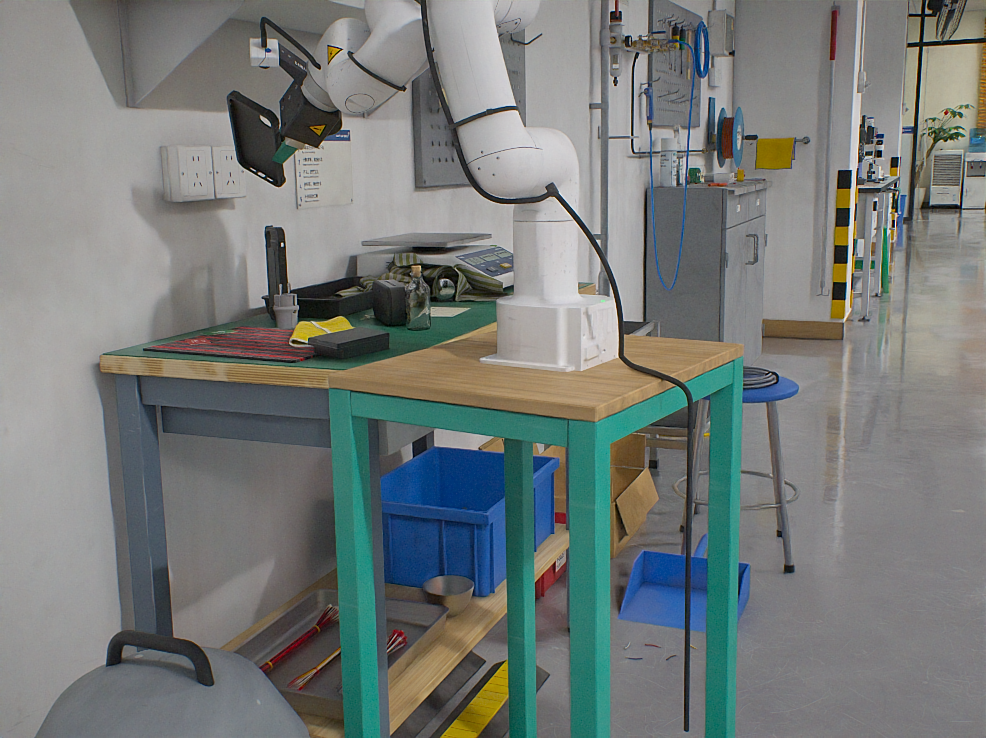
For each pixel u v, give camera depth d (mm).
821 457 3785
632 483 3000
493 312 1917
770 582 2710
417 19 1347
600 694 1178
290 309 1770
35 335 1500
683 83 4863
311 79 1456
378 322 1828
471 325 1777
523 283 1333
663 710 2104
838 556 2874
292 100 1509
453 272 2077
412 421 1247
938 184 17796
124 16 1619
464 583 2009
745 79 5996
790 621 2487
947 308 7123
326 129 1519
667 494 3410
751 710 2100
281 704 1350
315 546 2210
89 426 1604
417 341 1635
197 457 1841
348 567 1340
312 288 2063
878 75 10607
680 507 3285
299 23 1938
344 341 1500
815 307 6075
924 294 7803
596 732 1179
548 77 3317
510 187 1231
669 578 2690
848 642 2379
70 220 1548
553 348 1298
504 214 3051
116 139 1624
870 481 3507
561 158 1284
